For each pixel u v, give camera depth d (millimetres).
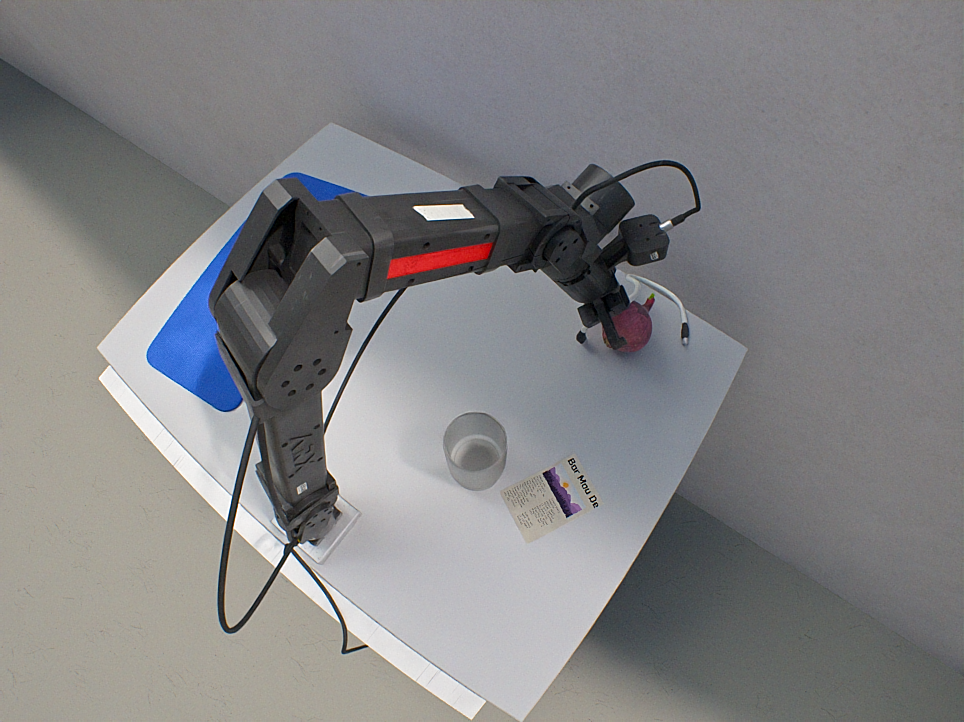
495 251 405
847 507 980
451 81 779
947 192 422
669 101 584
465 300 784
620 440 692
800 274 653
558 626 592
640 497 658
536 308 777
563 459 681
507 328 764
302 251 312
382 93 899
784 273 672
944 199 429
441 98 825
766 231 641
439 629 592
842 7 368
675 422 701
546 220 424
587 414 708
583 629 590
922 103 382
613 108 646
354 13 760
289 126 1196
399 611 601
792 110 484
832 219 553
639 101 611
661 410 709
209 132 1527
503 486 668
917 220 467
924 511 806
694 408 709
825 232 575
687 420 702
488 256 409
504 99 748
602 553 629
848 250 568
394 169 901
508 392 722
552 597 608
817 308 675
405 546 636
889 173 454
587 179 503
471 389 724
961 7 326
